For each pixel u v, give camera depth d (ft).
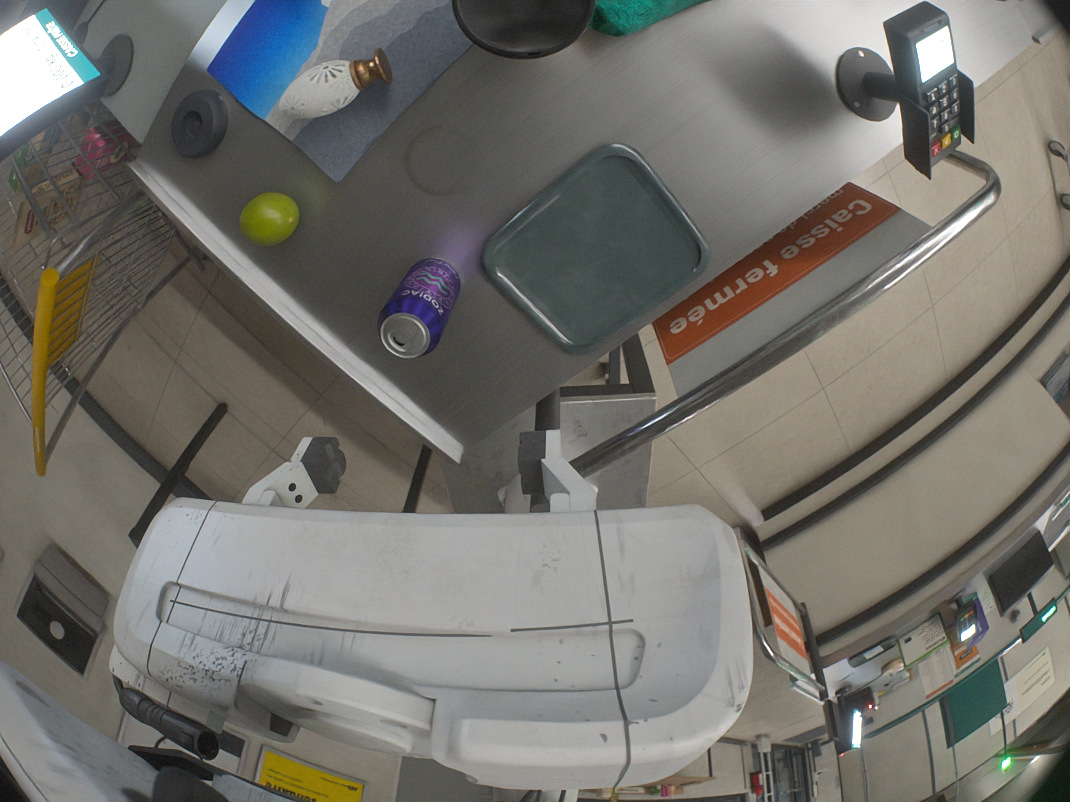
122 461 6.063
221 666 0.295
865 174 3.595
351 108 1.285
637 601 0.342
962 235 3.694
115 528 5.368
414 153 1.391
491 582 0.371
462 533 0.415
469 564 0.387
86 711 3.009
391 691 0.271
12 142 0.508
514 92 1.267
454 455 2.088
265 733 0.313
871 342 4.710
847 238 1.448
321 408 5.703
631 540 0.390
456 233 1.553
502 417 1.998
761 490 6.190
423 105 1.296
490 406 1.968
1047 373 3.258
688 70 1.178
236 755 4.694
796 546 5.445
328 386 5.496
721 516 6.524
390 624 0.342
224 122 1.261
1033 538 2.767
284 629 0.342
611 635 0.328
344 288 1.684
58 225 4.033
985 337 4.414
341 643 0.334
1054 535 2.933
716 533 0.377
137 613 0.325
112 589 4.761
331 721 0.274
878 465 5.144
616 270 1.588
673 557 0.369
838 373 4.999
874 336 4.659
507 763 0.225
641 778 0.267
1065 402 3.302
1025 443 3.242
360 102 1.274
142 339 5.200
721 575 0.336
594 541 0.394
